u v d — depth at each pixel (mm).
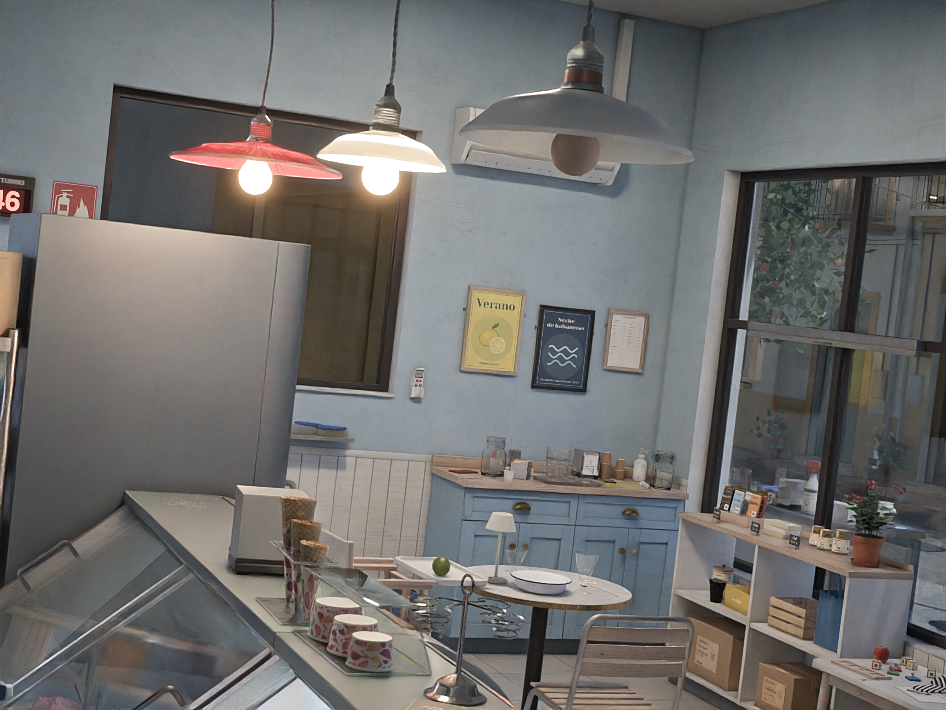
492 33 8086
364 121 7856
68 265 3603
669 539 8194
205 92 7530
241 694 2374
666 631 5337
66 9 7245
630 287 8529
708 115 8446
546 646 8017
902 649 6558
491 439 7957
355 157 2633
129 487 3701
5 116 7180
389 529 8090
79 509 3660
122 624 3004
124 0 7345
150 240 3672
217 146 3213
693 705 7309
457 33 8011
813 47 7579
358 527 8022
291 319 3832
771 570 7092
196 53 7498
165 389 3715
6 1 7139
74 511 3656
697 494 8341
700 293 8362
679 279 8581
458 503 7788
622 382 8559
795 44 7726
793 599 7082
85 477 3659
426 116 7983
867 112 7133
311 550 2487
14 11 7156
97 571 3423
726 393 8291
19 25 7170
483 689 2214
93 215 7370
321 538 5788
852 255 7310
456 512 7802
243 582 2772
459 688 2126
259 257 3778
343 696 2098
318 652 2312
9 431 3605
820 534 6931
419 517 8152
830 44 7450
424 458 8131
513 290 8235
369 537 8050
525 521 7855
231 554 2909
